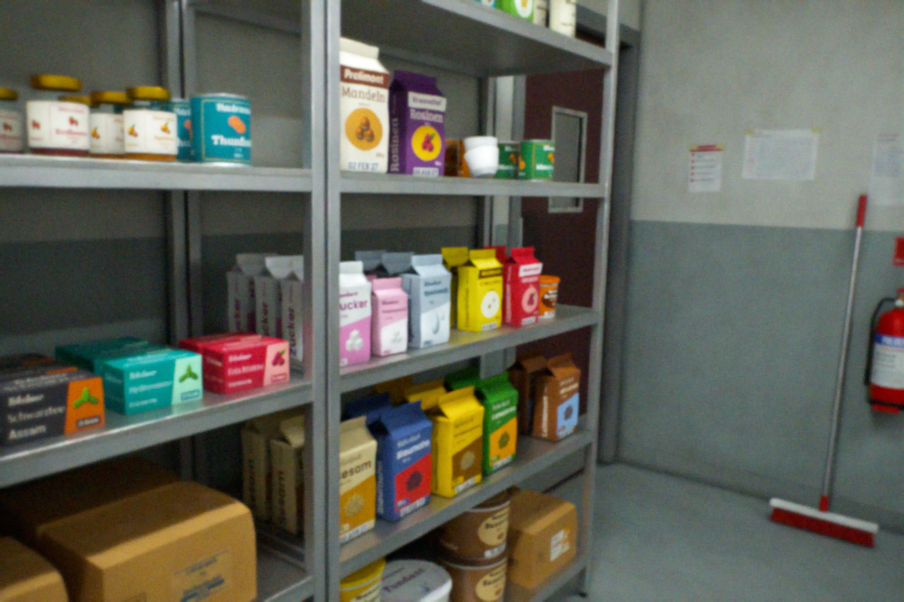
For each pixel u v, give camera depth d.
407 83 1.818
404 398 1.907
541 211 3.079
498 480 1.977
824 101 3.060
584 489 2.459
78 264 1.526
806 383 3.215
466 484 1.898
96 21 1.502
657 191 3.541
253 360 1.333
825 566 2.762
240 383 1.317
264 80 1.843
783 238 3.213
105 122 1.194
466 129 2.520
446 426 1.820
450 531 2.086
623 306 3.683
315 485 1.438
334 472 1.476
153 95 1.134
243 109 1.249
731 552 2.855
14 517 1.316
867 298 3.037
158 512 1.324
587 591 2.550
